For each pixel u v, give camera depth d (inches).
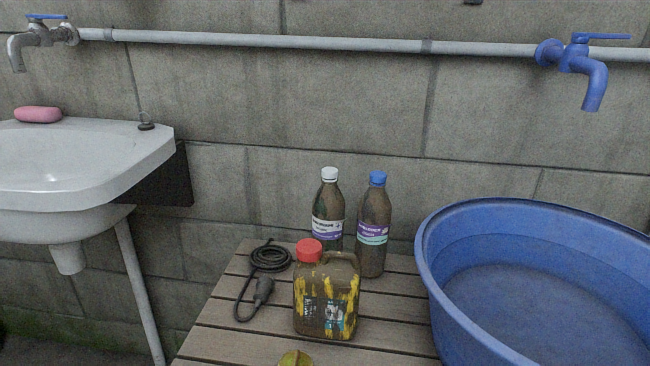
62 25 27.37
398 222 32.60
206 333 24.47
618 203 28.80
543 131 27.11
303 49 26.97
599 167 27.71
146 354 47.53
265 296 26.33
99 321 45.82
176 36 26.82
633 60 23.31
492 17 24.24
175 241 37.79
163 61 28.99
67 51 29.89
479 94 26.59
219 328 25.22
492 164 29.01
